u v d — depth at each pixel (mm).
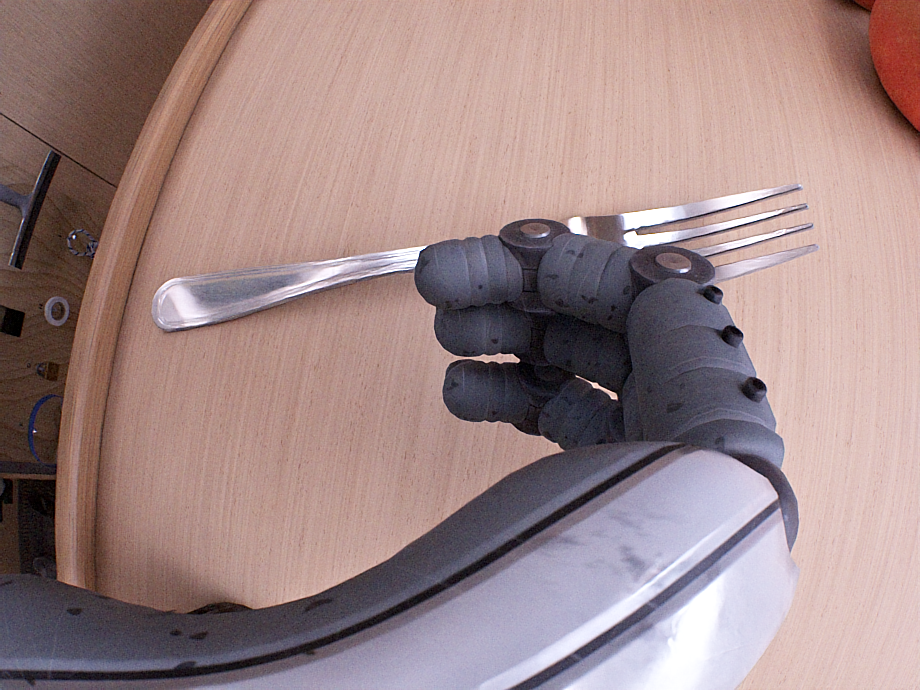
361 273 132
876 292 116
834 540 107
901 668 88
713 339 50
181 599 137
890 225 117
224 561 137
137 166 152
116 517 147
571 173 139
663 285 61
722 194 130
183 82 160
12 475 711
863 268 118
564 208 138
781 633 105
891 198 118
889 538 102
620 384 81
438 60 155
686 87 138
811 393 116
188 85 163
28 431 740
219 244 157
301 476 137
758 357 121
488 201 142
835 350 116
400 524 130
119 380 156
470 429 132
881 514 104
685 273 63
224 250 156
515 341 89
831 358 116
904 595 96
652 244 127
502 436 130
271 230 154
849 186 122
